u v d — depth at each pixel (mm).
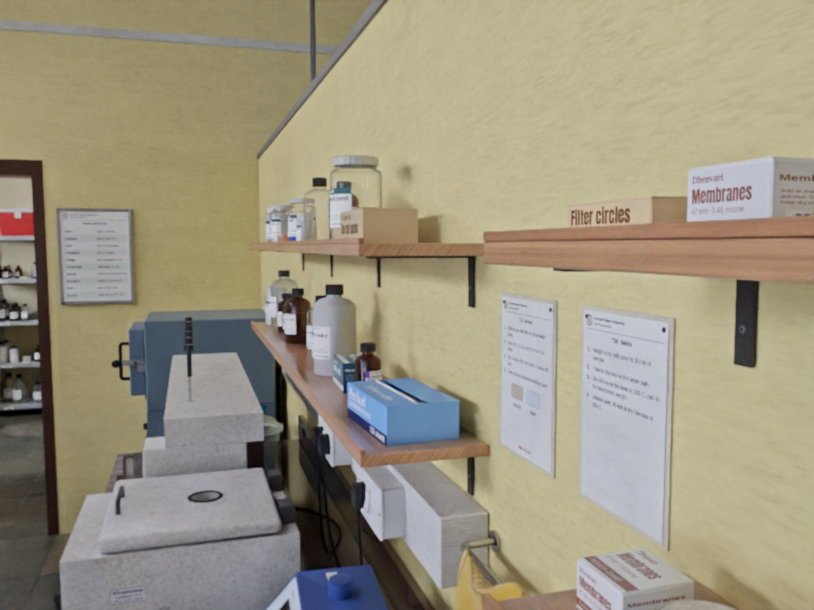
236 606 1356
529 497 956
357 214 1236
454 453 1061
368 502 1279
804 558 526
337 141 2094
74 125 4056
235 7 4260
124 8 4084
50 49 3990
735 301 578
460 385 1190
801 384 524
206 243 4318
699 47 618
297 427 3064
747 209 384
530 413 939
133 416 4273
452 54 1183
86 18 4031
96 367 4191
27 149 3996
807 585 524
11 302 7391
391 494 1223
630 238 383
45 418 4127
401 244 1011
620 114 732
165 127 4198
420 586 1435
